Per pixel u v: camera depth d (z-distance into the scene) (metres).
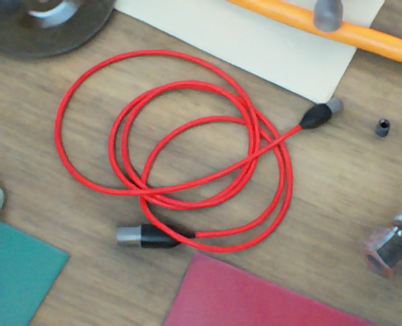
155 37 0.629
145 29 0.631
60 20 0.627
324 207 0.584
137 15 0.634
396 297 0.562
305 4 0.638
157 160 0.595
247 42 0.627
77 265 0.569
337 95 0.614
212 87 0.608
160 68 0.620
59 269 0.566
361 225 0.580
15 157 0.595
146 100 0.606
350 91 0.615
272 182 0.590
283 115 0.608
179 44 0.627
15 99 0.611
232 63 0.621
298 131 0.604
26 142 0.599
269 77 0.617
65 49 0.616
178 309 0.557
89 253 0.572
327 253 0.573
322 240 0.576
